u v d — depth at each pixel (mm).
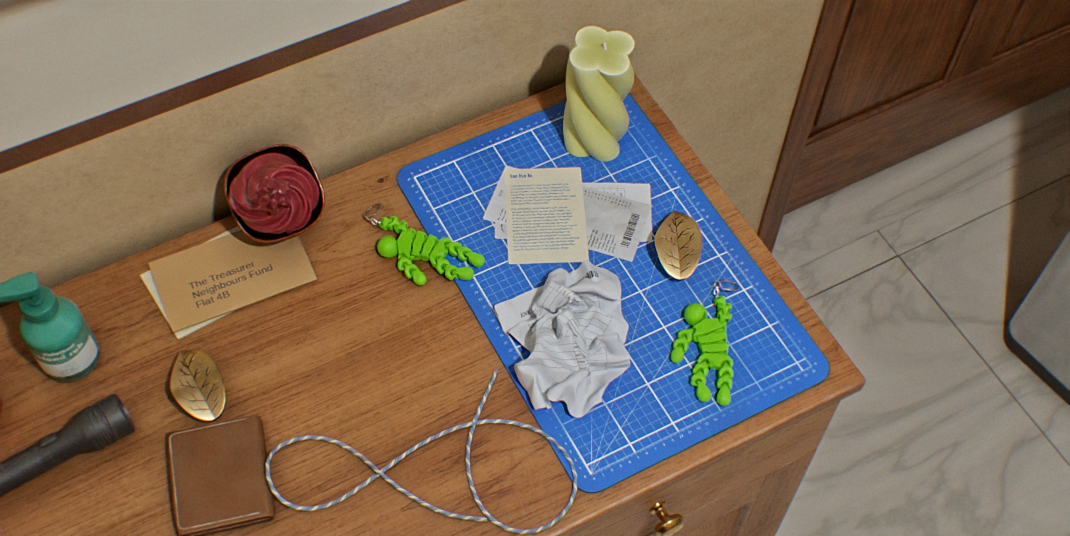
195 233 1409
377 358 1323
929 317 2299
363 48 1335
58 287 1371
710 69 1688
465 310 1355
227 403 1295
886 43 2092
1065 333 2111
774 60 1748
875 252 2375
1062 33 2377
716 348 1312
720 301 1343
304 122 1382
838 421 2187
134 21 1162
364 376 1312
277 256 1385
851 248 2380
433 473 1254
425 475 1253
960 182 2460
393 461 1256
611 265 1383
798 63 1785
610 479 1248
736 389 1301
